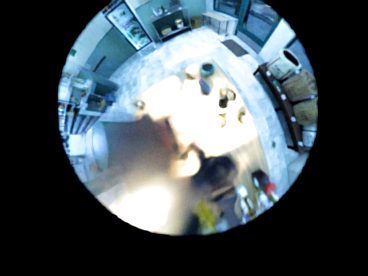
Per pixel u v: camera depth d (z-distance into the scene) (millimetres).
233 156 292
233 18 985
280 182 503
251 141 286
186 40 1657
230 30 1300
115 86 1738
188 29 1816
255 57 1136
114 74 2262
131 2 642
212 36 1512
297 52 806
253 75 1077
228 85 373
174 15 1363
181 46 1626
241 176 252
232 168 57
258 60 1108
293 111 557
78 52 745
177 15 1385
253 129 296
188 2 1066
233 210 92
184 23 1637
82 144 1962
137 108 423
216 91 382
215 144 327
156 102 379
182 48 1596
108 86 1555
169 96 340
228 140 317
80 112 1162
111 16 614
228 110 348
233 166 59
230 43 1337
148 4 854
